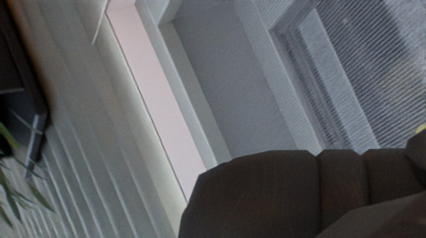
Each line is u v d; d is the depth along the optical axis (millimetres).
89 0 631
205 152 593
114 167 784
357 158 99
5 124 1170
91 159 860
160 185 638
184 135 609
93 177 864
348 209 93
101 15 617
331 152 101
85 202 995
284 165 97
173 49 594
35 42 944
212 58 555
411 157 97
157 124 606
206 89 592
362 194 94
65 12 735
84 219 1000
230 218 94
